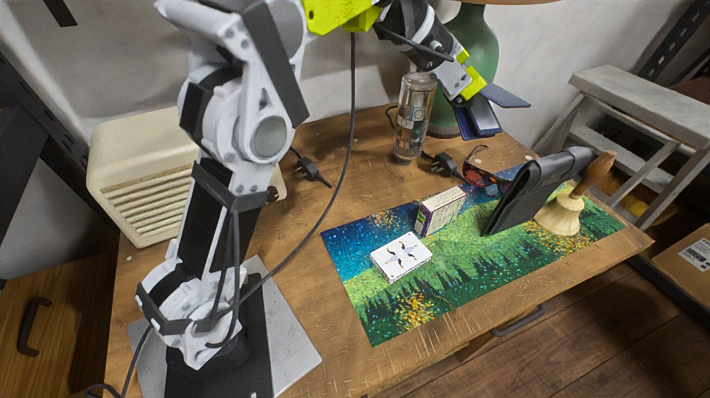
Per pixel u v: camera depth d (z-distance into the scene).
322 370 0.384
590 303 1.369
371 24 0.304
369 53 0.733
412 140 0.581
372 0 0.253
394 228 0.539
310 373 0.382
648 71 1.188
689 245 1.265
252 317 0.413
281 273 0.479
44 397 0.481
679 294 1.314
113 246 0.834
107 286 0.622
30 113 0.459
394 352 0.399
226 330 0.333
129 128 0.442
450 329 0.419
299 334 0.406
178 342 0.282
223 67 0.225
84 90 0.555
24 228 0.694
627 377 1.166
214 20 0.168
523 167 0.410
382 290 0.457
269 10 0.173
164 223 0.474
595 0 0.910
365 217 0.556
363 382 0.375
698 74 1.433
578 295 1.395
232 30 0.166
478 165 0.660
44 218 0.697
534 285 0.465
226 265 0.254
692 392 1.132
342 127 0.759
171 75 0.594
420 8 0.322
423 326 0.422
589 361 1.205
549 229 0.531
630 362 1.202
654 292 1.406
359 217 0.558
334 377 0.379
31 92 0.480
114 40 0.521
